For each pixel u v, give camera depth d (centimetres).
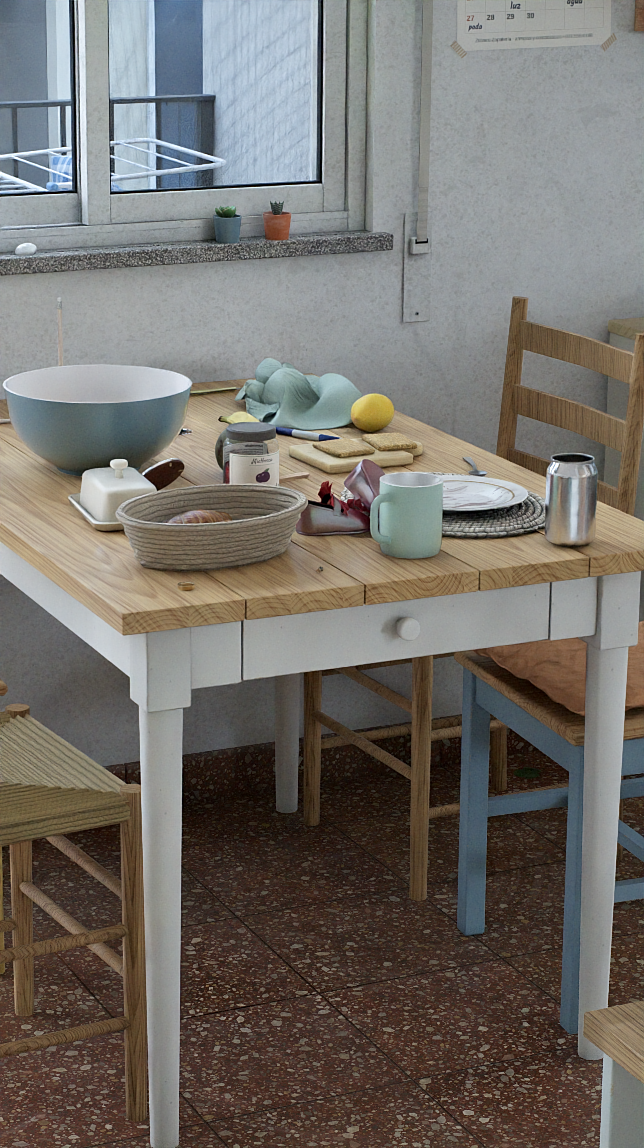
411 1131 349.6
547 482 344.6
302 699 469.9
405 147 451.1
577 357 437.2
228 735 465.5
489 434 472.3
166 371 391.0
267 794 469.4
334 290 452.3
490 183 459.7
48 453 375.8
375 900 424.0
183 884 429.6
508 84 456.3
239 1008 385.2
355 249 448.4
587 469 342.4
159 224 438.8
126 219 437.1
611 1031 212.3
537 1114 354.5
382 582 329.2
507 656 388.7
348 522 350.1
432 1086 362.0
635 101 467.6
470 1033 377.9
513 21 453.5
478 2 449.8
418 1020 381.8
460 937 410.2
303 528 349.7
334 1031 378.2
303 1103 356.9
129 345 439.0
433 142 453.0
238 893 426.2
